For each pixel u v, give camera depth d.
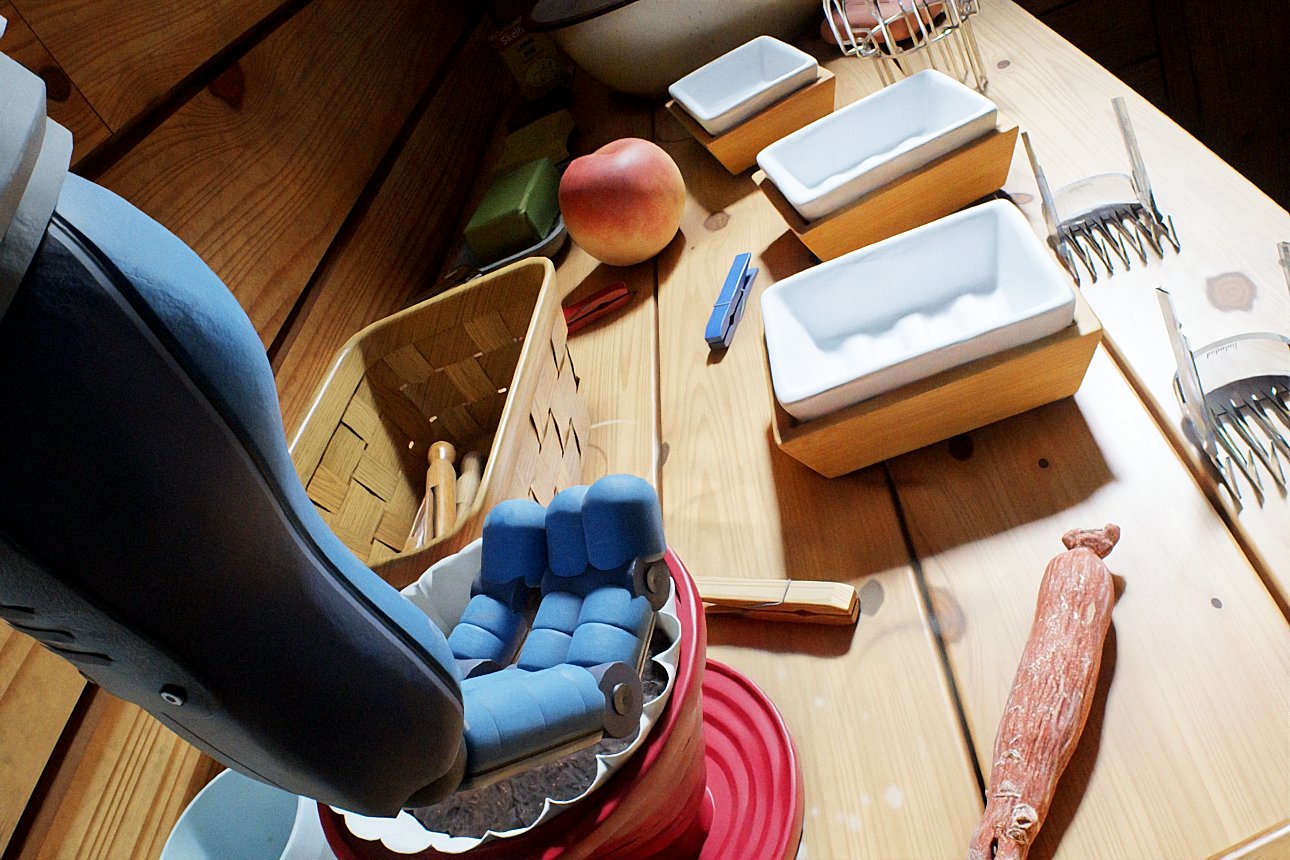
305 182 0.609
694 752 0.234
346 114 0.700
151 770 0.341
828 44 0.744
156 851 0.329
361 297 0.628
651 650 0.244
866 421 0.336
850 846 0.256
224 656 0.097
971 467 0.341
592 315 0.561
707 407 0.445
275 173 0.578
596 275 0.611
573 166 0.561
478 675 0.170
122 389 0.082
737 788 0.281
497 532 0.182
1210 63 1.222
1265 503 0.273
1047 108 0.510
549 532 0.179
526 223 0.658
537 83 1.013
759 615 0.331
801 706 0.299
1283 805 0.210
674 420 0.450
